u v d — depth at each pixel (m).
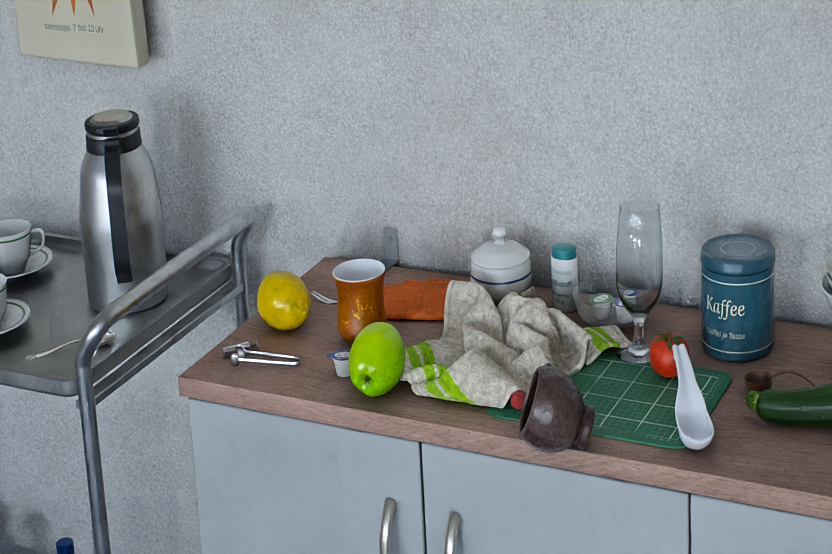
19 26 3.121
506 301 2.630
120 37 3.010
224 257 3.114
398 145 2.886
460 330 2.662
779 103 2.565
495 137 2.798
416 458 2.459
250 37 2.966
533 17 2.712
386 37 2.843
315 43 2.909
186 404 3.245
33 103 3.226
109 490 3.393
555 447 2.297
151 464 3.325
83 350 2.634
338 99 2.916
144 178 2.889
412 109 2.855
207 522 2.672
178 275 2.780
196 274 3.051
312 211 3.000
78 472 3.419
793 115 2.559
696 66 2.609
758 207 2.622
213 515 2.663
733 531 2.257
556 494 2.367
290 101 2.962
